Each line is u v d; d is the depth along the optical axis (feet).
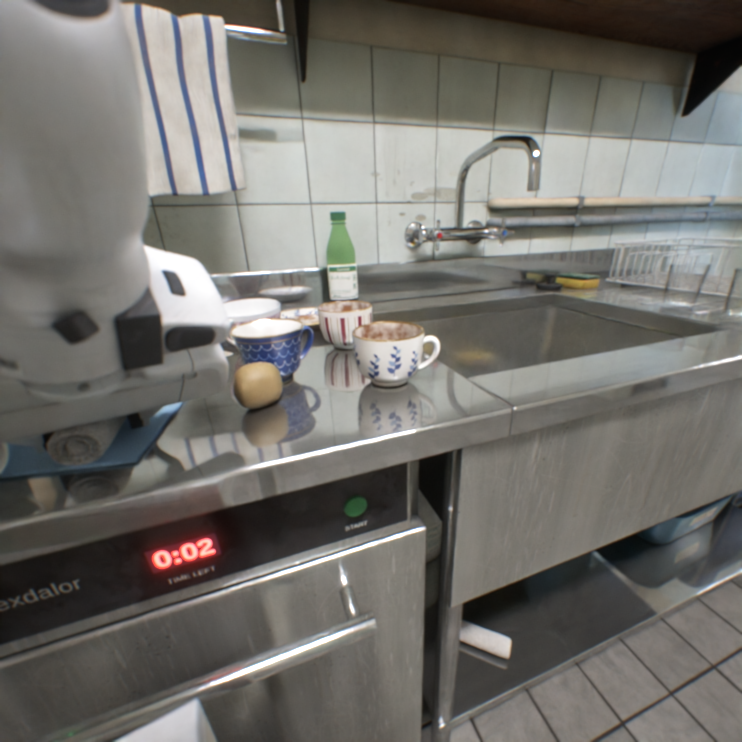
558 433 1.373
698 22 2.642
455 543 1.414
